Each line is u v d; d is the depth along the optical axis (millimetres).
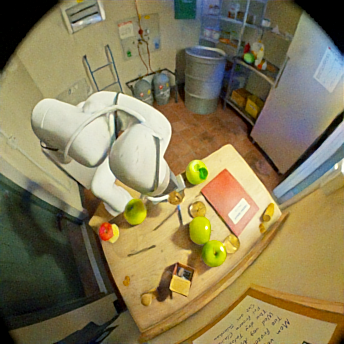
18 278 364
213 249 362
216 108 2064
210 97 1739
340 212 146
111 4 696
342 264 83
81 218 1393
